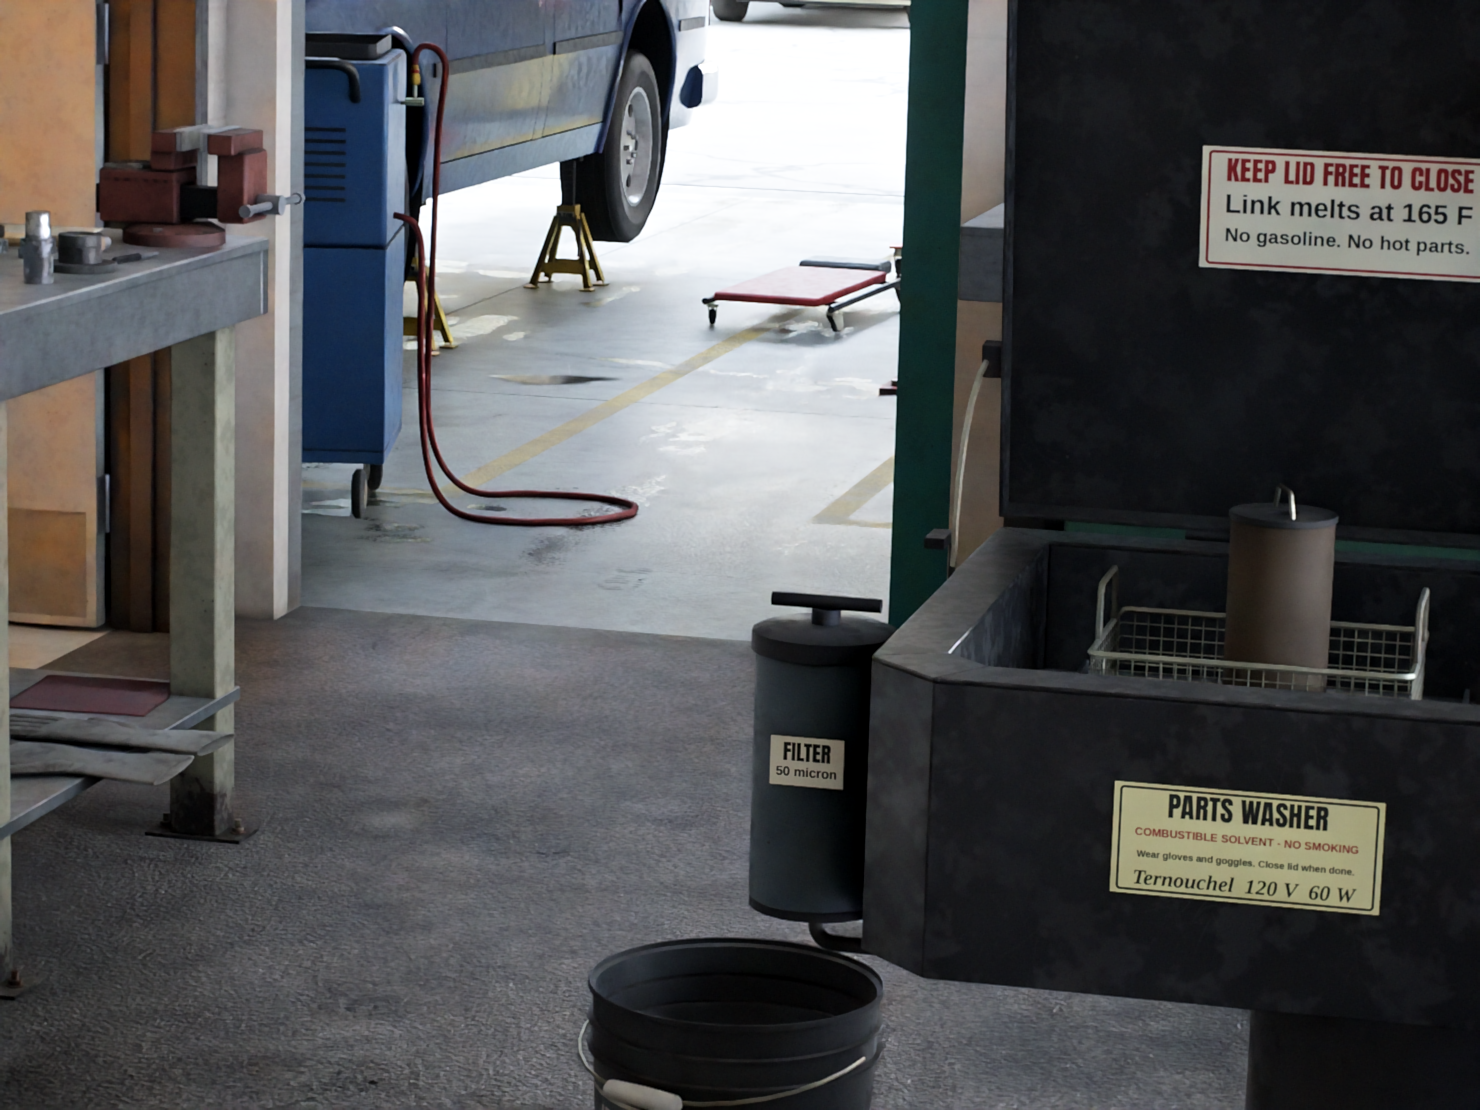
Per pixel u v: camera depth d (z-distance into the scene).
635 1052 3.781
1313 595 3.191
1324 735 2.794
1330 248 3.366
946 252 7.024
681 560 7.984
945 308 7.043
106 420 7.290
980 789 2.863
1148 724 2.823
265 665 6.899
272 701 6.623
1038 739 2.845
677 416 9.900
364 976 5.077
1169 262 3.405
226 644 5.699
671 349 11.142
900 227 14.689
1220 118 3.353
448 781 6.112
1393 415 3.401
